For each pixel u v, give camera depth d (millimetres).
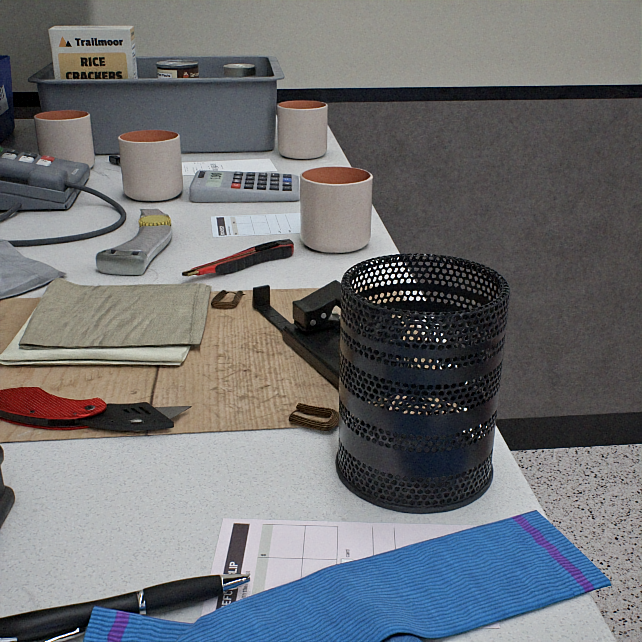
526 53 1785
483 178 1889
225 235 965
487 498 508
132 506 499
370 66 1764
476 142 1853
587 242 1981
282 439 568
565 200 1931
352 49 1746
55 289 769
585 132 1868
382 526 483
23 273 845
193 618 417
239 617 408
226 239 953
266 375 649
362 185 881
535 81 1812
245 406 605
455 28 1749
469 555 454
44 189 1034
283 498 507
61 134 1189
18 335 697
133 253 855
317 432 576
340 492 513
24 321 740
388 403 470
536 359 2102
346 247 900
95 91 1282
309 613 411
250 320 744
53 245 932
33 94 1716
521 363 2102
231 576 428
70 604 407
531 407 2160
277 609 415
